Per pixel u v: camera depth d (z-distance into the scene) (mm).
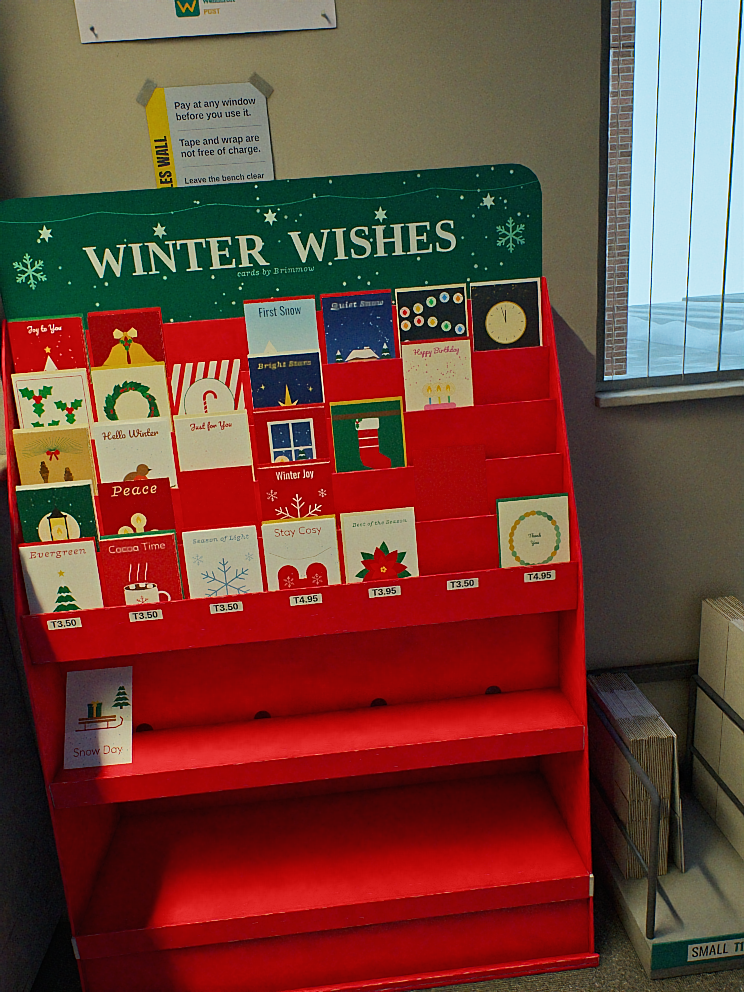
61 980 1486
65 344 1297
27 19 1256
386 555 1291
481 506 1320
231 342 1332
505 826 1535
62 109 1298
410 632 1421
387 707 1454
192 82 1302
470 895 1382
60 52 1273
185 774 1307
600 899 1576
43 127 1304
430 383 1331
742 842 1553
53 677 1355
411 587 1280
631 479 1578
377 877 1429
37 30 1262
